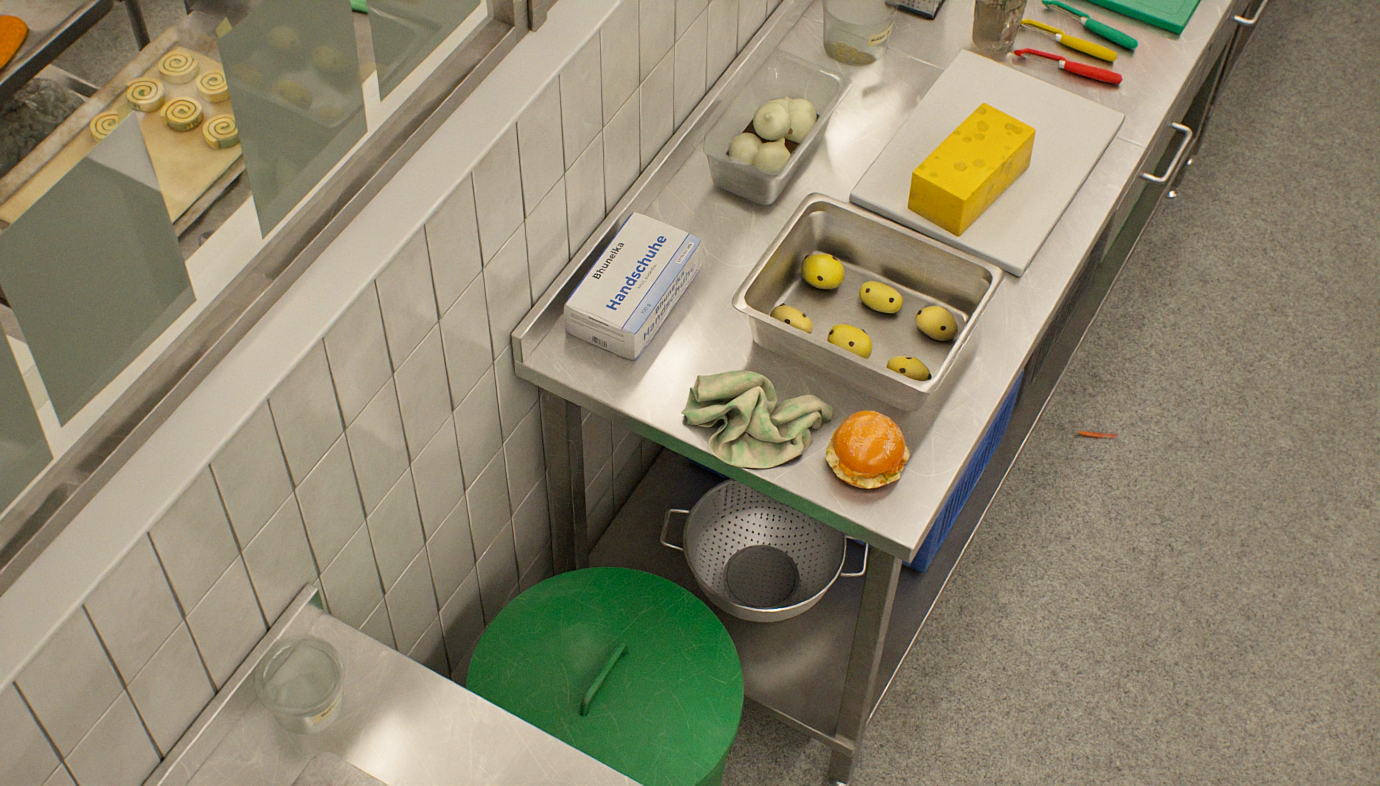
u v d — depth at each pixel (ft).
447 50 7.649
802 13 9.981
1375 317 12.512
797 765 10.388
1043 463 11.719
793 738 10.493
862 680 9.165
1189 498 11.561
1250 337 12.390
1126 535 11.382
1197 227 13.019
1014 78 9.596
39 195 9.243
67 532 6.139
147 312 6.210
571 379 8.400
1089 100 9.499
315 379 6.831
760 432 8.101
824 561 10.237
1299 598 11.110
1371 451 11.804
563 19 7.778
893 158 9.219
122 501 6.220
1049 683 10.731
